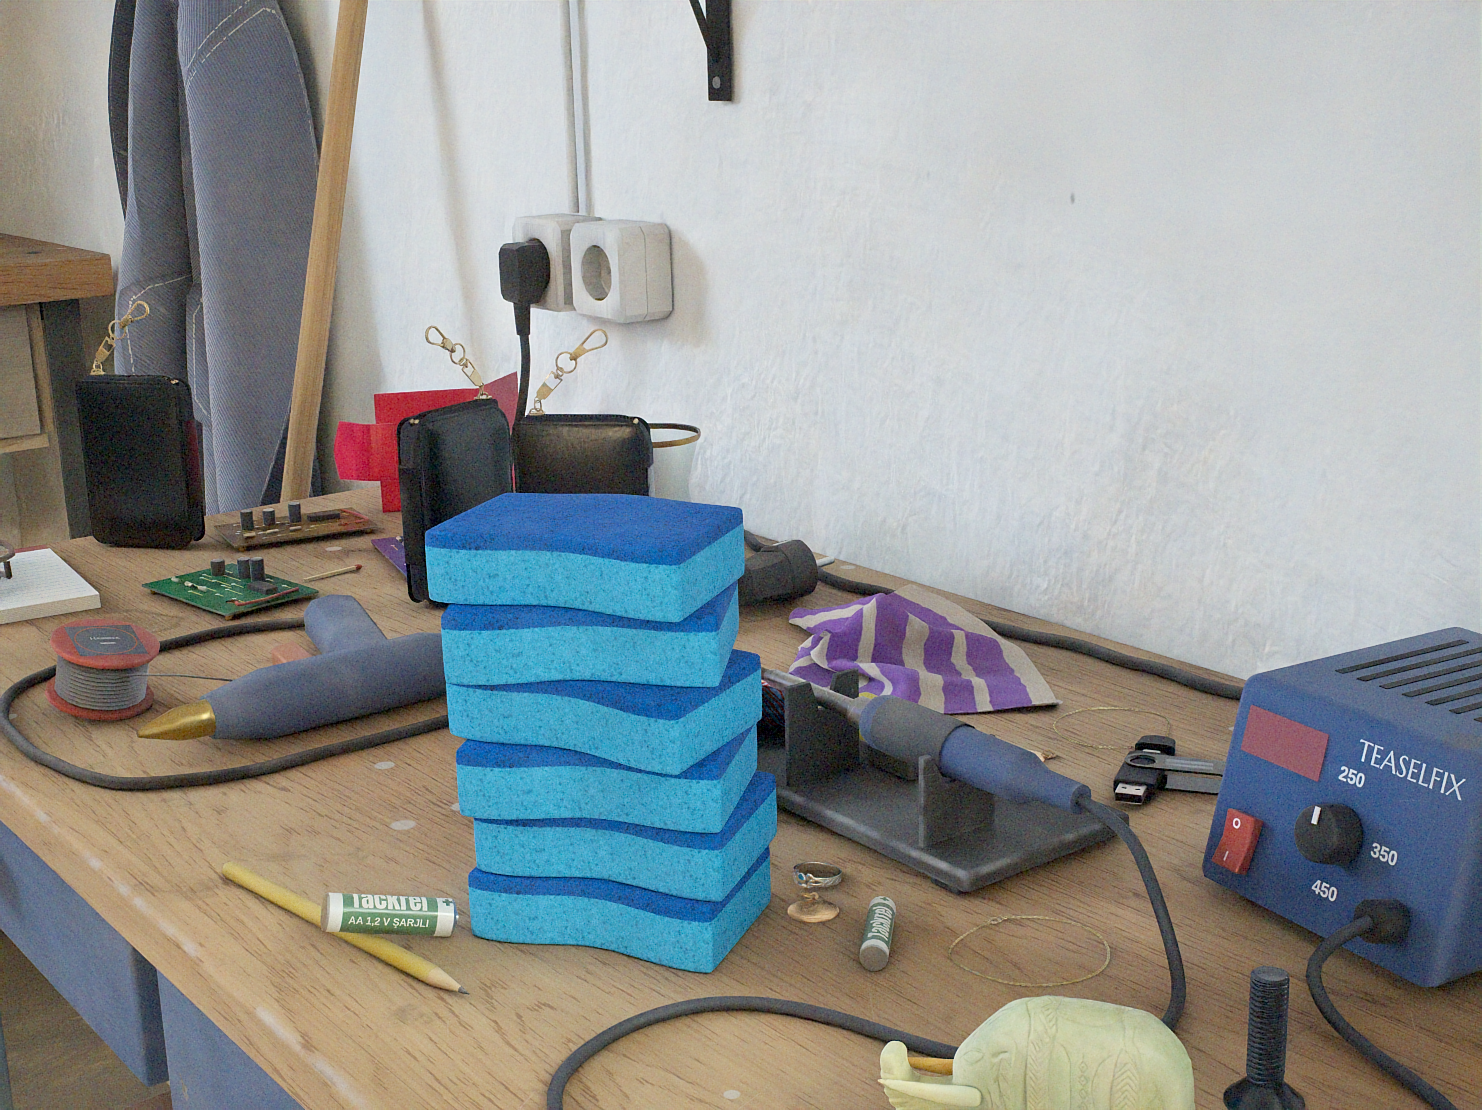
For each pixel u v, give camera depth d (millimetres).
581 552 675
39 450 2598
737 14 1250
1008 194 1087
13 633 1138
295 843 826
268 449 1749
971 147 1103
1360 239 911
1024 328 1095
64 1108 2068
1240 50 946
